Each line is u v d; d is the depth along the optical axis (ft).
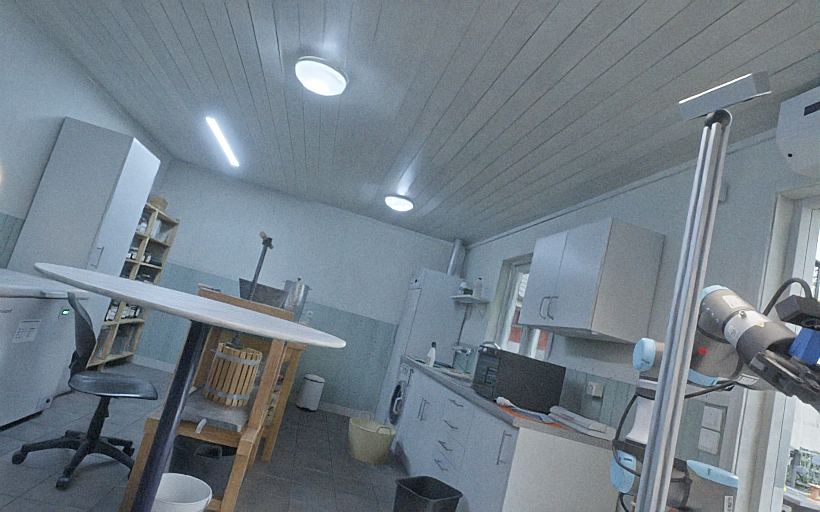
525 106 7.602
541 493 7.112
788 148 5.566
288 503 8.881
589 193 10.394
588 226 8.437
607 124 7.472
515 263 14.647
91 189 10.832
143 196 12.542
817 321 1.898
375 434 12.767
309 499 9.314
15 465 7.501
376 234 18.921
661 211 8.288
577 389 9.197
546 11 5.469
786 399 5.761
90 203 10.797
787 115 5.586
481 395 9.187
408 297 18.291
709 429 6.142
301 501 9.117
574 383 9.351
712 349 2.507
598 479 7.277
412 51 6.960
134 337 17.102
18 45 8.967
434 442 10.781
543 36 5.891
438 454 10.301
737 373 2.512
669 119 6.893
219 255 17.876
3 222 9.943
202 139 14.395
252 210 18.246
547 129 8.135
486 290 15.754
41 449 7.711
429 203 14.564
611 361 8.451
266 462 10.686
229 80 9.677
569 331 8.386
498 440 7.735
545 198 11.433
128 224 12.132
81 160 10.863
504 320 14.594
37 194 10.640
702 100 1.888
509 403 8.321
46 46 9.708
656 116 6.907
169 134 14.836
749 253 6.313
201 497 6.693
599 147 8.263
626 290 7.758
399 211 16.551
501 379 8.598
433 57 6.964
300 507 8.835
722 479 2.914
